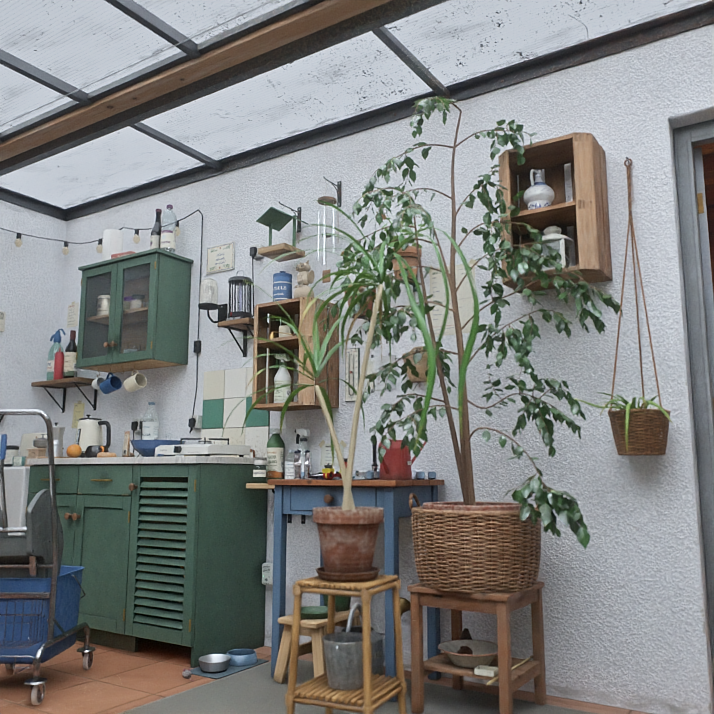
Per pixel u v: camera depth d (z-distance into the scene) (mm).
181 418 3801
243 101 3246
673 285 2532
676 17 2631
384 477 2674
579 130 2799
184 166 3937
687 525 2406
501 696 2219
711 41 2573
